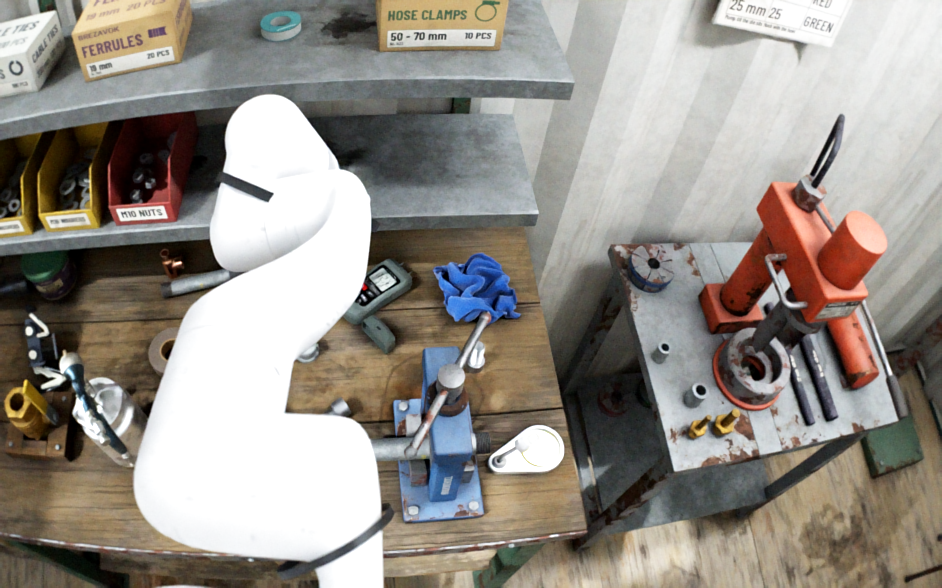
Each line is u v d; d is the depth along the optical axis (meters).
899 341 2.329
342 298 0.457
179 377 0.339
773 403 1.204
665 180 1.296
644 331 1.269
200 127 0.957
